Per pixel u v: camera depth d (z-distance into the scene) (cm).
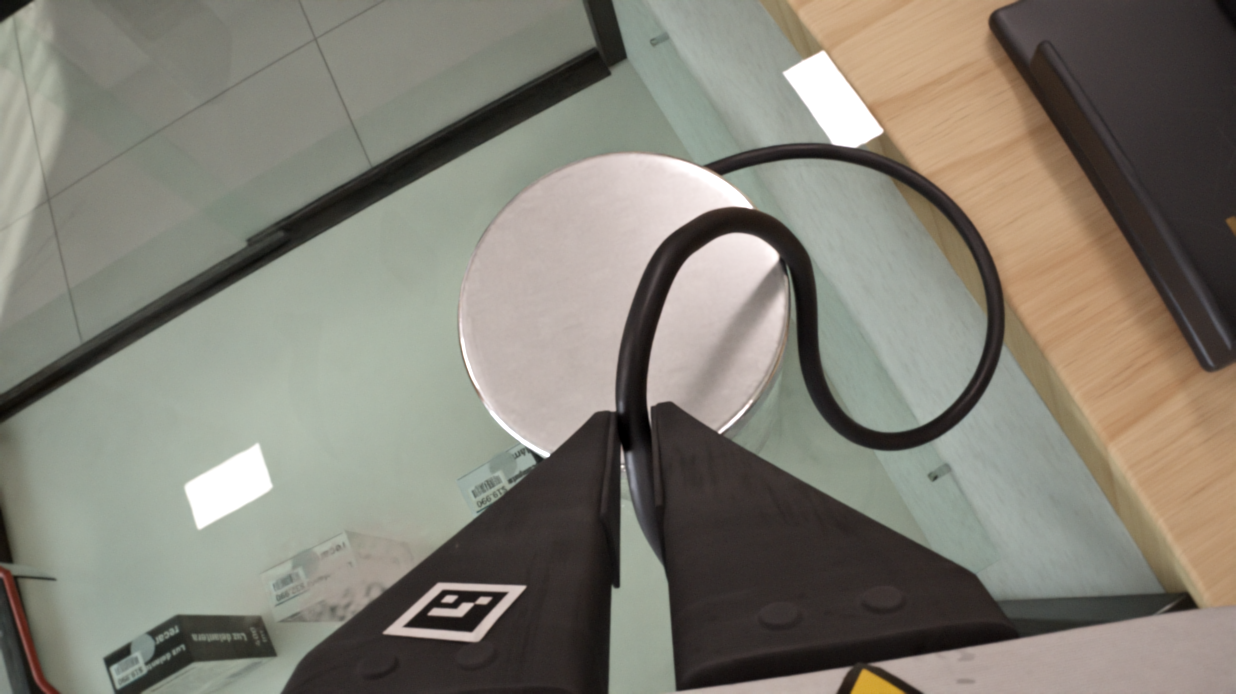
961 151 34.2
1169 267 29.4
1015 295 32.2
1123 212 31.0
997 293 31.7
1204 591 28.1
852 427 28.1
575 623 9.9
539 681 8.8
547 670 9.0
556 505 13.4
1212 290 29.6
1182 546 28.6
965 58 35.4
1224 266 29.8
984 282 32.1
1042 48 31.9
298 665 9.8
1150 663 7.0
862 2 37.0
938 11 36.3
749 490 12.8
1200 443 29.5
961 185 33.8
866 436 28.5
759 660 8.6
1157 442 29.8
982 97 34.8
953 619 8.6
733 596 9.7
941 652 7.9
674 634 9.7
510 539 12.3
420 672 9.2
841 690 7.4
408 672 9.2
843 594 9.4
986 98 34.7
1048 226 32.8
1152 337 30.9
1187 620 7.5
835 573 9.9
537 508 13.4
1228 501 28.8
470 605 10.4
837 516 11.4
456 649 9.5
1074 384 30.9
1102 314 31.4
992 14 34.5
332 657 9.7
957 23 36.0
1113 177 30.7
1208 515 28.7
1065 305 31.8
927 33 36.1
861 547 10.4
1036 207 33.1
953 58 35.5
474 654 9.2
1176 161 31.3
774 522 11.5
